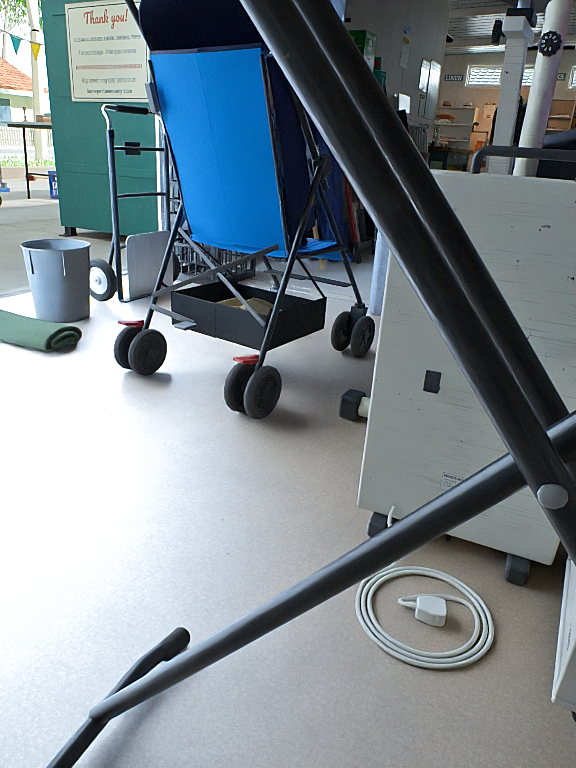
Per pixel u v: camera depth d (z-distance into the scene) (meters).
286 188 1.330
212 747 0.633
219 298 1.783
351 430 1.378
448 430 0.893
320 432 1.359
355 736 0.655
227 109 1.266
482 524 0.924
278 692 0.703
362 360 1.841
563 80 10.611
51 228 4.030
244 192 1.382
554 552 0.887
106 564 0.898
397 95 5.518
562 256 0.737
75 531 0.968
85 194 3.588
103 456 1.201
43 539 0.944
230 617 0.812
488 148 0.765
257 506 1.067
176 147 1.437
